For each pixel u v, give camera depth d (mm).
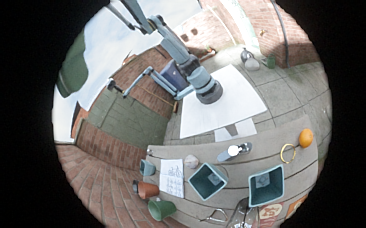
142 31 127
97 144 570
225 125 311
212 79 350
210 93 390
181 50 233
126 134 1072
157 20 113
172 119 1983
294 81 466
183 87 1981
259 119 791
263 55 1057
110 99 898
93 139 527
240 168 194
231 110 324
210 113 390
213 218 115
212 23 1484
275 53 615
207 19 1362
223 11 877
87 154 327
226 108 345
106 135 752
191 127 423
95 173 197
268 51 788
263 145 181
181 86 1912
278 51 501
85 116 1876
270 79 832
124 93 390
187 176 288
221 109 360
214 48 2401
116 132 911
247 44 1531
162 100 1985
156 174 399
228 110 334
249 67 1102
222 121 329
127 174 646
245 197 124
